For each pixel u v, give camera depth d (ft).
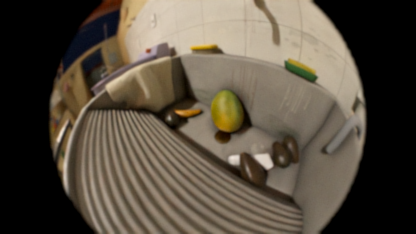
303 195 0.372
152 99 1.175
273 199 0.440
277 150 0.826
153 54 1.461
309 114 0.639
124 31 2.665
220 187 0.499
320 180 0.274
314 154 0.539
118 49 5.736
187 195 0.389
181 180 0.480
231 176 0.638
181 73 1.573
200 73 1.352
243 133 1.218
